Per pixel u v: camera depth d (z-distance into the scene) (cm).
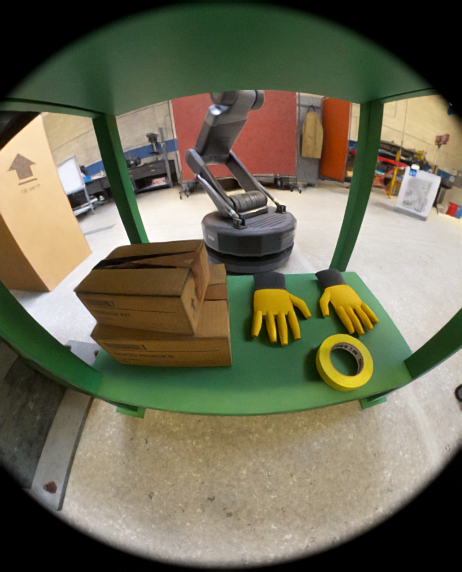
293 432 33.7
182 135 209.0
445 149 261.6
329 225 135.0
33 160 62.5
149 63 12.7
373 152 30.5
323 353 29.5
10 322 13.4
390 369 25.2
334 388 25.7
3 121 12.5
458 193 302.7
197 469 28.5
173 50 11.0
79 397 40.1
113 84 15.3
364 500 15.3
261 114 184.7
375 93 16.5
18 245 66.1
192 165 80.1
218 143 73.3
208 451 32.1
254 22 6.7
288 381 28.5
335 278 46.2
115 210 290.1
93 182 402.1
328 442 29.6
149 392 28.5
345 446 27.6
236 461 29.8
